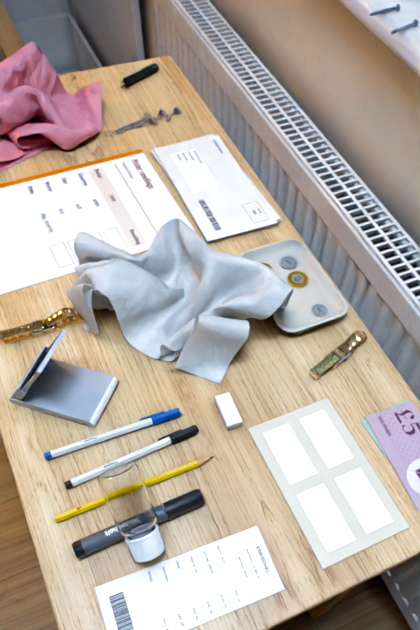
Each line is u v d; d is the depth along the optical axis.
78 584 0.500
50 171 0.780
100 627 0.483
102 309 0.661
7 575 1.216
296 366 0.638
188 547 0.524
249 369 0.631
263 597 0.504
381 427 0.602
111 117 0.852
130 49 1.559
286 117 0.865
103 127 0.838
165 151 0.809
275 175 0.915
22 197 0.748
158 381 0.615
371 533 0.542
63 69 2.131
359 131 0.810
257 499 0.553
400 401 0.623
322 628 1.204
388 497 0.562
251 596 0.504
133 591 0.499
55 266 0.689
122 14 1.511
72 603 0.492
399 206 0.788
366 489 0.565
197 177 0.784
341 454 0.583
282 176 0.885
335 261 0.827
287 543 0.532
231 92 0.942
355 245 0.759
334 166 0.816
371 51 0.726
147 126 0.847
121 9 1.503
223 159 0.808
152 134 0.837
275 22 0.909
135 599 0.496
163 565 0.513
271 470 0.569
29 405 0.580
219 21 1.004
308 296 0.688
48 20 1.976
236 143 1.001
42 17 1.968
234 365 0.633
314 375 0.620
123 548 0.519
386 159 0.777
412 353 0.732
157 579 0.506
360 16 0.675
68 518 0.530
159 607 0.494
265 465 0.572
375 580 1.264
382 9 0.649
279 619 0.497
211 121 0.864
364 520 0.548
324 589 0.513
